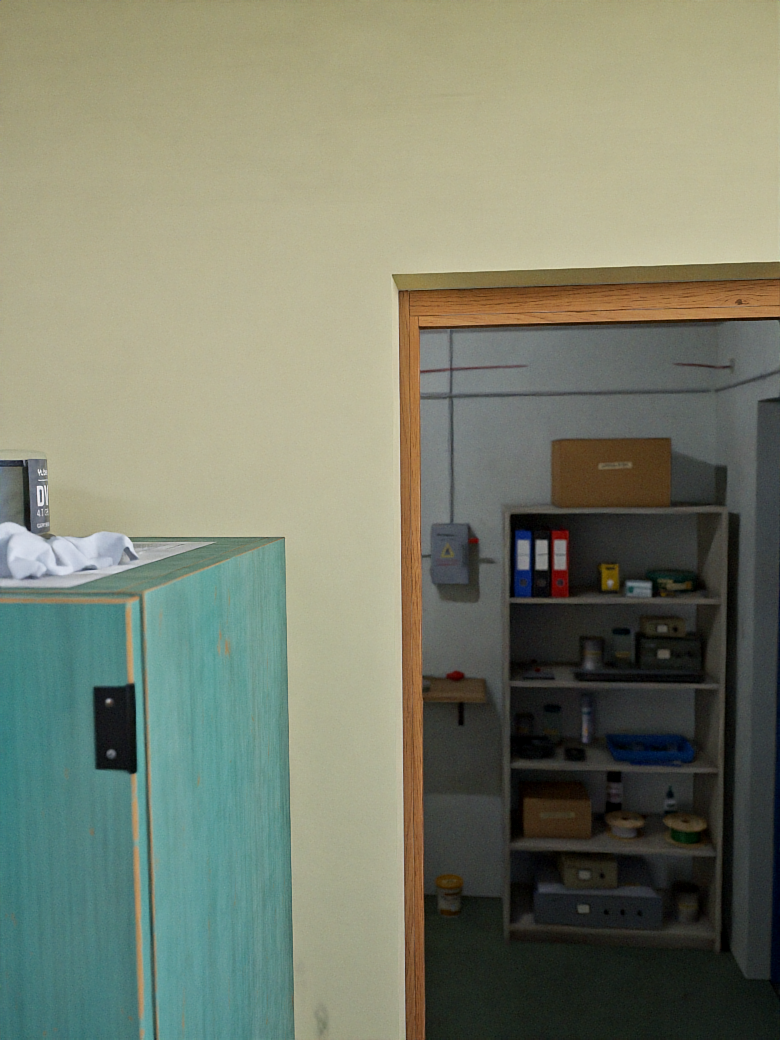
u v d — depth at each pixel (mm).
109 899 528
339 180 898
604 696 3499
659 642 3296
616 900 3206
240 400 925
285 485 927
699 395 3375
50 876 531
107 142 920
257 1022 804
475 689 3363
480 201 884
